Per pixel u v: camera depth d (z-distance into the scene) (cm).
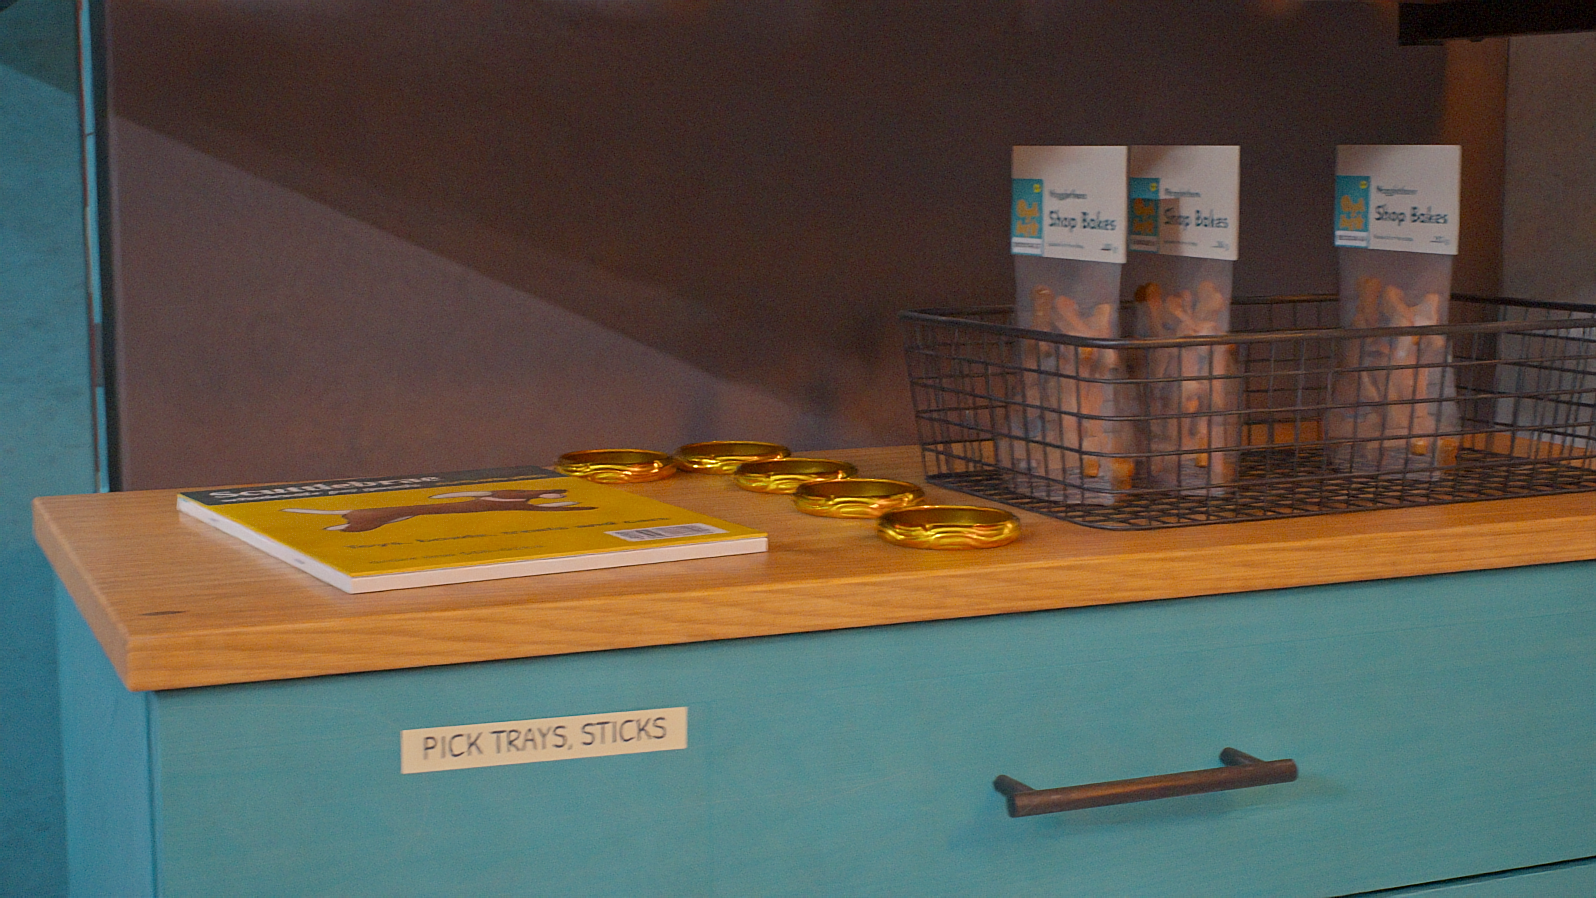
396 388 148.2
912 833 111.6
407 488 128.6
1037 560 111.5
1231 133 169.9
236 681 97.0
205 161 141.9
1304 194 173.0
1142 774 116.3
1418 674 122.3
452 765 102.3
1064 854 115.1
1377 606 120.7
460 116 147.7
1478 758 124.5
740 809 108.0
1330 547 117.7
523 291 150.7
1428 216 133.8
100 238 146.6
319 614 99.3
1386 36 174.2
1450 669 123.1
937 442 138.3
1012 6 161.8
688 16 152.8
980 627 111.7
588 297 152.4
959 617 111.5
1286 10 170.5
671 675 105.8
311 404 146.2
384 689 100.7
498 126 148.7
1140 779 111.8
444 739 102.0
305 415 146.1
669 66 152.7
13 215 138.0
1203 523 121.0
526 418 151.7
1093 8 164.3
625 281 153.3
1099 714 114.9
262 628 97.2
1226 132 169.8
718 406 156.9
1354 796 121.6
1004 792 112.0
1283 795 119.8
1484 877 126.4
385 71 145.5
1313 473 138.9
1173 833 117.5
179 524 122.7
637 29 151.5
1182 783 112.4
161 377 142.4
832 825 109.9
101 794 116.4
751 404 157.8
